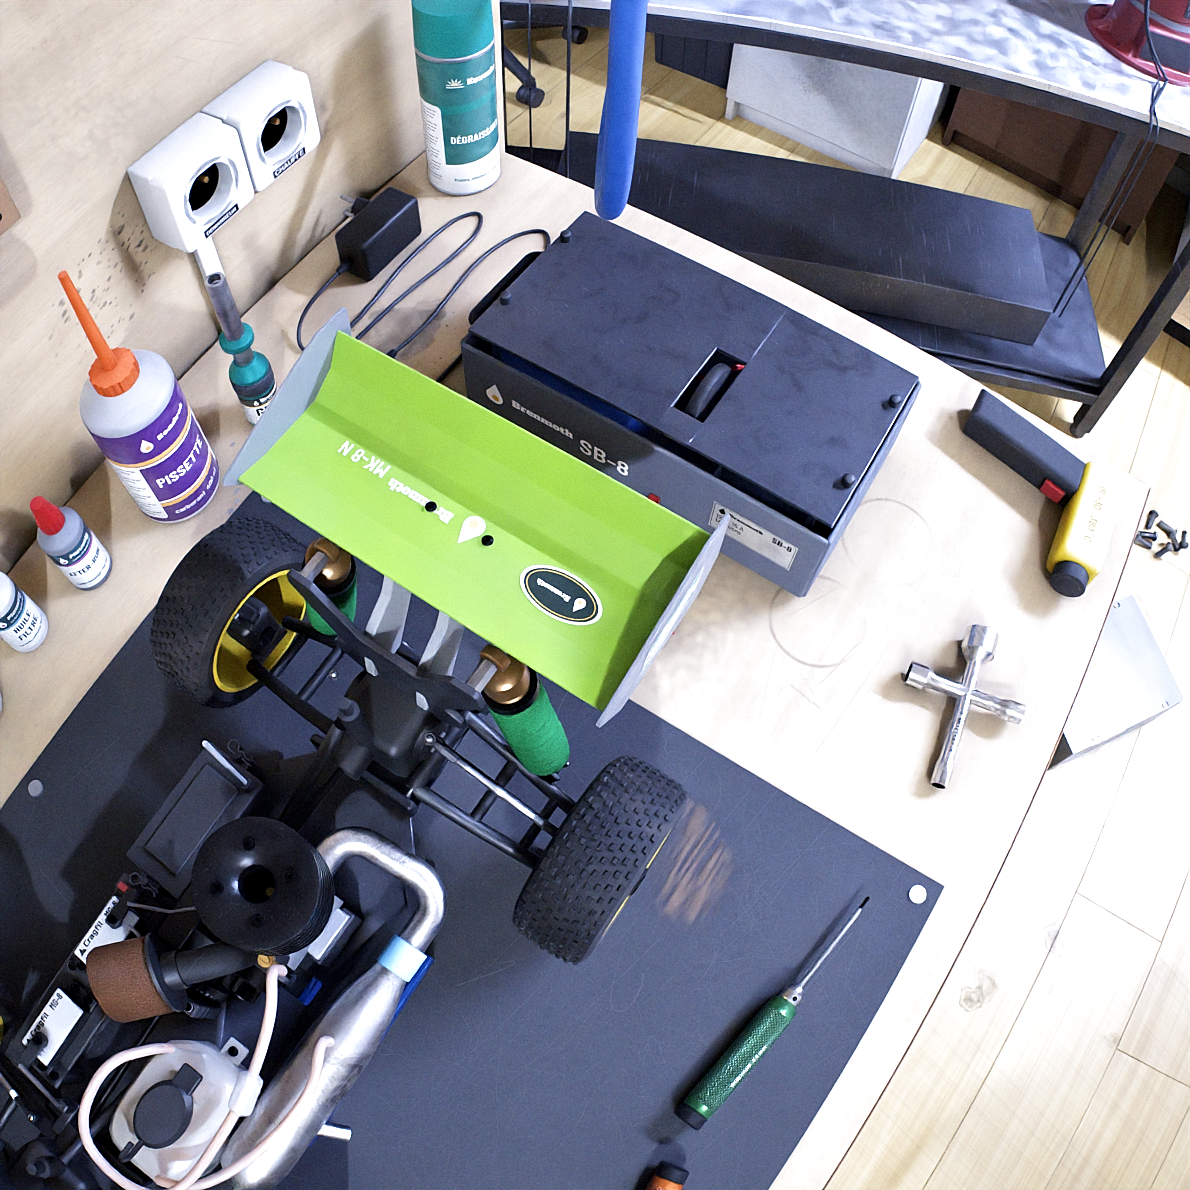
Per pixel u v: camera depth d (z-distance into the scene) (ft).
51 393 2.055
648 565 1.451
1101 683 4.825
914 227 5.508
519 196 2.715
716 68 7.092
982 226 5.562
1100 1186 3.982
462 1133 1.690
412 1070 1.739
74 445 2.221
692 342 2.104
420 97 2.442
